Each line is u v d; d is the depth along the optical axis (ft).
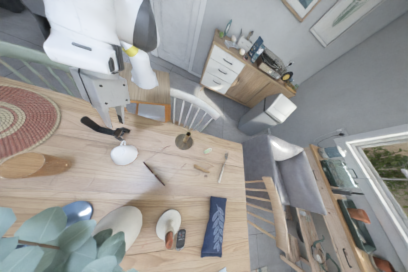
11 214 0.195
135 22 0.707
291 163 3.614
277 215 1.904
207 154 1.836
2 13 3.293
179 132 1.772
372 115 3.459
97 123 1.321
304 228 3.730
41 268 0.281
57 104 1.226
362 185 3.271
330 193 3.220
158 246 1.117
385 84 3.381
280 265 3.911
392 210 2.884
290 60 5.022
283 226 1.770
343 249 2.729
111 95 0.763
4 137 0.959
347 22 3.691
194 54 5.204
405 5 3.261
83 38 0.512
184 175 1.526
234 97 6.059
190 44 4.862
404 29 3.319
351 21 3.659
